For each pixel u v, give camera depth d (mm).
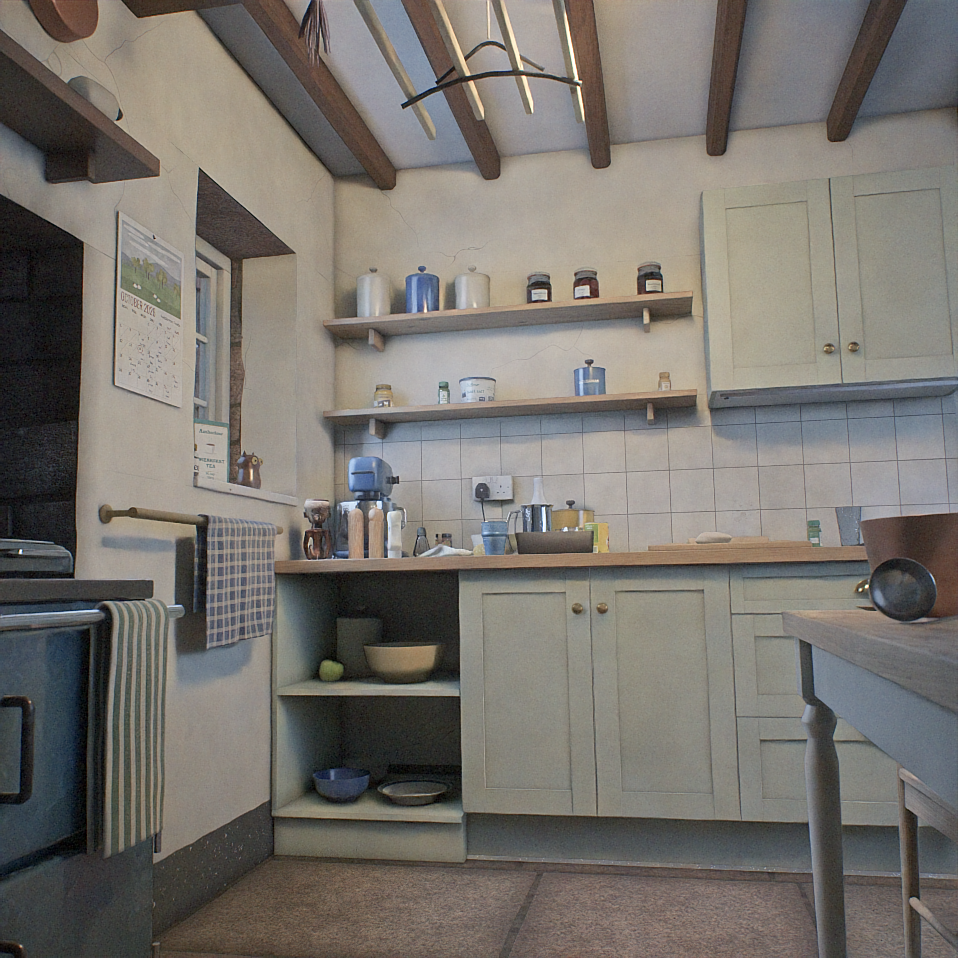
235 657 2686
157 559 2300
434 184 3600
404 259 3594
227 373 3250
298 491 3199
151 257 2315
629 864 2696
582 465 3358
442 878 2617
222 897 2495
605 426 3356
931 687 762
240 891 2539
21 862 1448
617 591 2729
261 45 2784
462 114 3040
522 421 3420
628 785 2666
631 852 2700
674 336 3352
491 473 3424
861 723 1258
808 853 2604
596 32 2706
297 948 2132
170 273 2402
